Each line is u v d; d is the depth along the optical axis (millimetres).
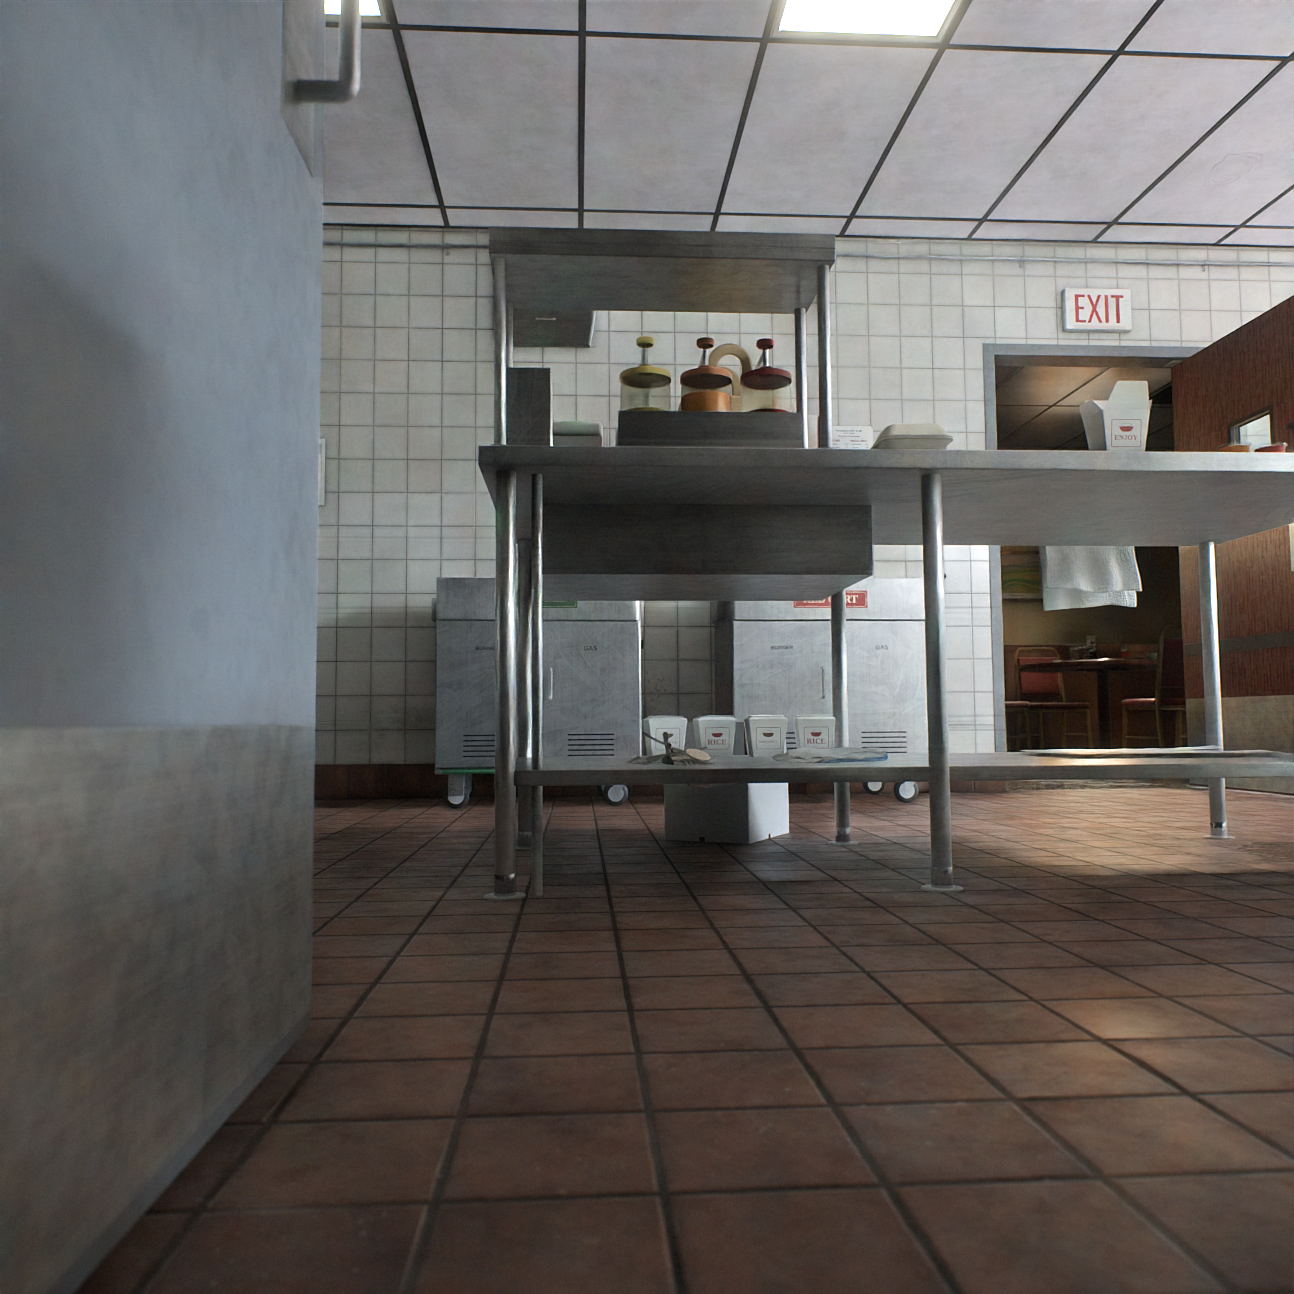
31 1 557
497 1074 1004
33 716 557
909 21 3483
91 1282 634
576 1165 796
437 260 4874
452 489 4803
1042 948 1537
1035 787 5145
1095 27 3504
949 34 3531
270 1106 924
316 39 1170
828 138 4161
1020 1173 776
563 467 2045
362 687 4714
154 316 719
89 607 622
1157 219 4859
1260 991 1287
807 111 3976
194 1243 681
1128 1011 1203
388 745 4703
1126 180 4504
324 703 4698
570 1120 886
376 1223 706
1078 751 2501
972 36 3547
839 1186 757
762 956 1498
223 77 861
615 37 3534
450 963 1469
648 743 2693
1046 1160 799
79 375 610
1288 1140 833
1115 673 9640
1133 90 3857
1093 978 1357
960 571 4932
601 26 3482
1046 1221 702
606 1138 847
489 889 2119
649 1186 759
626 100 3897
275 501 1006
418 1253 666
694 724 2750
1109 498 2371
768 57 3651
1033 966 1425
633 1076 995
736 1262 652
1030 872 2298
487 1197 744
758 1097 937
